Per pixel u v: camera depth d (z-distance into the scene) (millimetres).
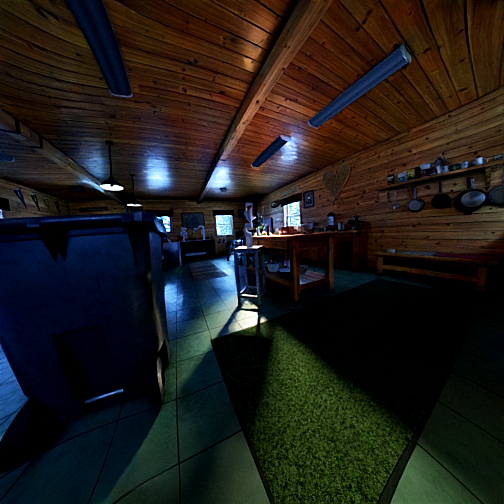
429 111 1931
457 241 2054
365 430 598
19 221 420
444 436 538
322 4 825
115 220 558
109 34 938
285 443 589
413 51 1201
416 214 2493
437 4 948
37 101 1372
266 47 1205
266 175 4547
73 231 557
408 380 793
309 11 857
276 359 1083
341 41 1150
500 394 655
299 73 1475
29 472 513
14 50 1021
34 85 1231
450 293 1753
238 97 1767
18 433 494
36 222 440
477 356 863
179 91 1592
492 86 1540
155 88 1505
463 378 747
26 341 510
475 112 1722
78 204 5003
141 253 694
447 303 1538
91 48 1001
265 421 685
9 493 483
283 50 1110
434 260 2066
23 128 1595
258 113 2067
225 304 2075
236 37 1110
